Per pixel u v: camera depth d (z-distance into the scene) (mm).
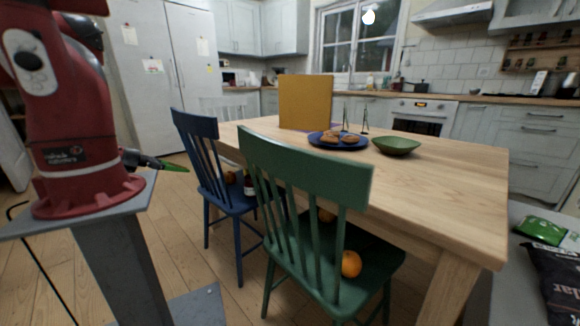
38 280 1084
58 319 910
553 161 1536
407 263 1219
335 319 529
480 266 369
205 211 1189
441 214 439
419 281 1109
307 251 710
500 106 1654
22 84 372
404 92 2138
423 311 472
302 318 927
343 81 3175
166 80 2597
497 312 530
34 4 360
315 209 424
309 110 1127
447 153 825
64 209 428
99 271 536
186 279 1101
